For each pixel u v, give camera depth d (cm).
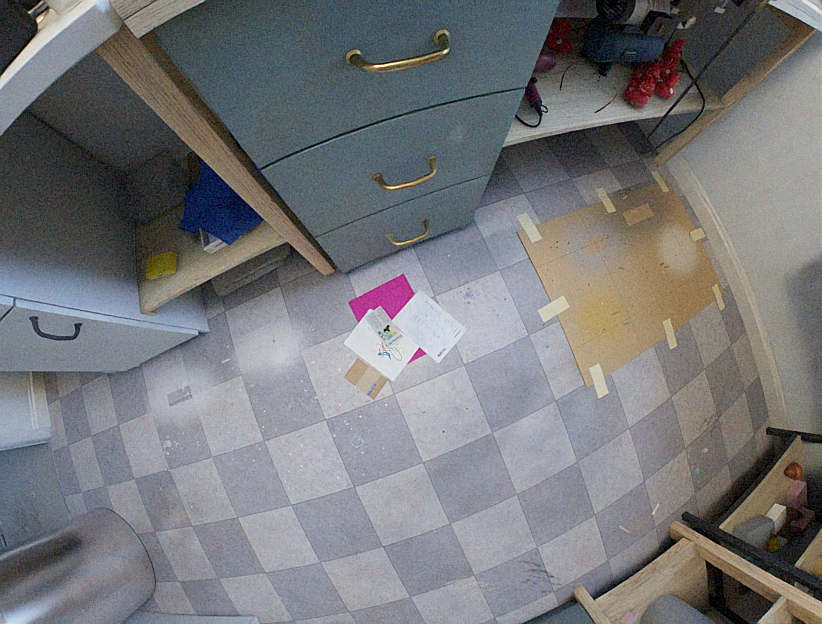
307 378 90.1
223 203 66.9
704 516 75.5
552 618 65.2
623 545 76.1
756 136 60.0
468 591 75.3
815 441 55.5
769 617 24.9
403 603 74.7
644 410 85.8
